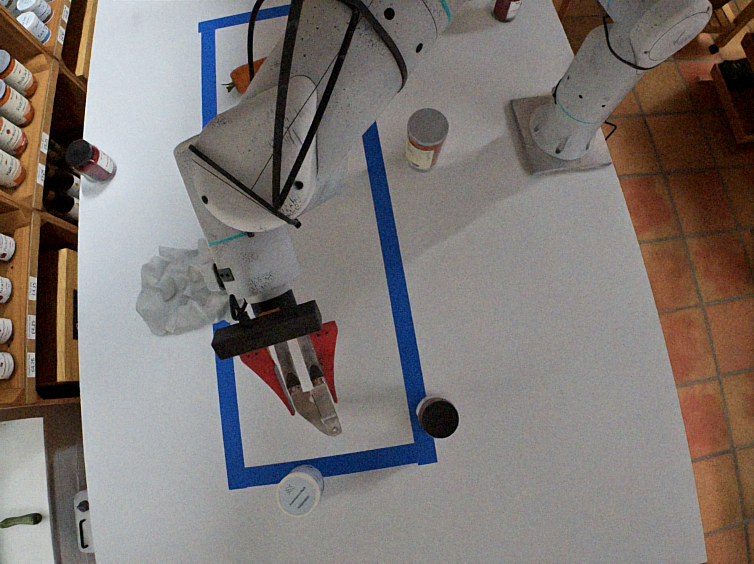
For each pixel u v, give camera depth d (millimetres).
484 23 971
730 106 1558
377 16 265
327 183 374
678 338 1509
